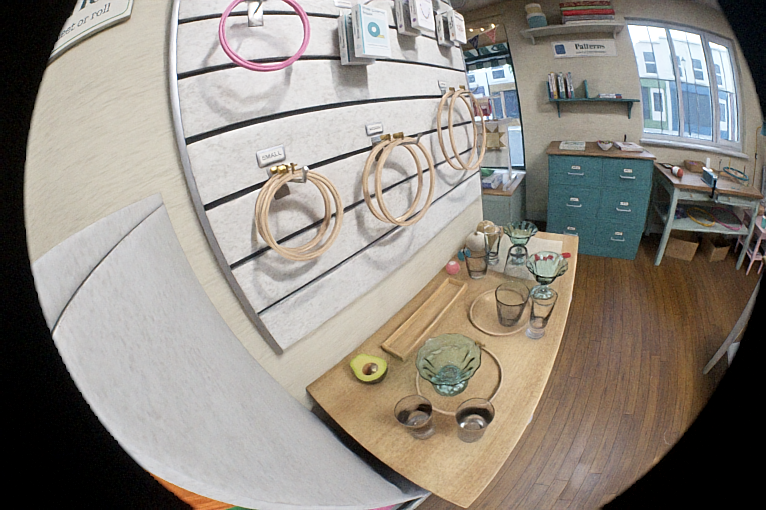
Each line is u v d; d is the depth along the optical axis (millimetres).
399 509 175
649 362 482
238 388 131
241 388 138
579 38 1407
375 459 411
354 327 504
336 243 438
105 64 93
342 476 118
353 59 396
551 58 1700
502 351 408
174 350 73
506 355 394
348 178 450
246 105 290
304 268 388
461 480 153
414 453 225
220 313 279
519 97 2099
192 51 204
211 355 130
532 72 1896
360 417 313
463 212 865
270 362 339
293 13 320
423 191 634
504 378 341
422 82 601
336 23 383
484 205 2128
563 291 508
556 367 836
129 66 134
